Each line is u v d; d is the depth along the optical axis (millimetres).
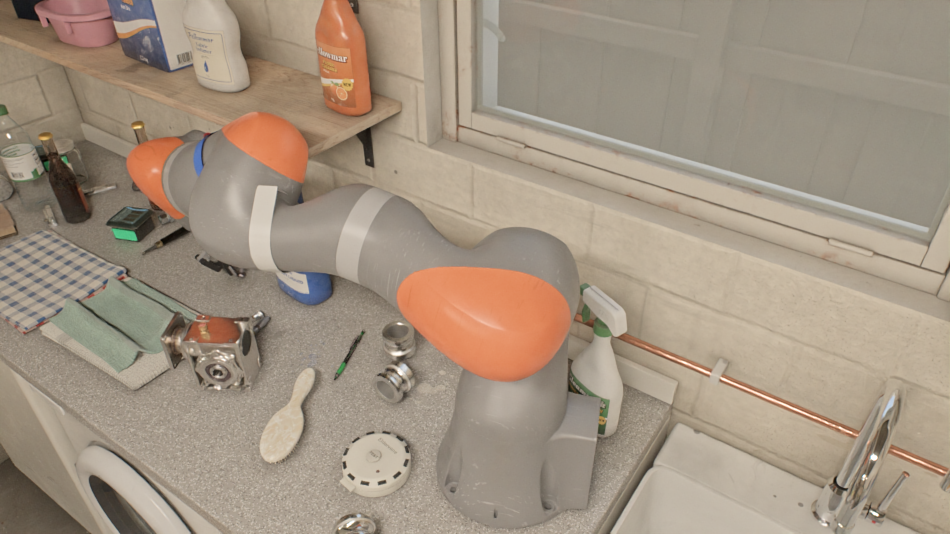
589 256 1224
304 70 1408
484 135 1289
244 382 1268
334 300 1500
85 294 1482
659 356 1189
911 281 977
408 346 1333
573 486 1069
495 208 1296
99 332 1354
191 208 963
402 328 1353
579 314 1259
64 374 1314
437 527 1063
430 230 911
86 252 1607
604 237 1184
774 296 1055
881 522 1060
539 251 888
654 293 1183
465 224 1364
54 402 1303
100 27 1487
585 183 1214
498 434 990
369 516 1020
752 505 1147
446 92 1283
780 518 1128
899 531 1111
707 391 1224
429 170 1346
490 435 995
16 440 1921
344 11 1145
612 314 1064
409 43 1216
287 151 976
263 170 953
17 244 1631
